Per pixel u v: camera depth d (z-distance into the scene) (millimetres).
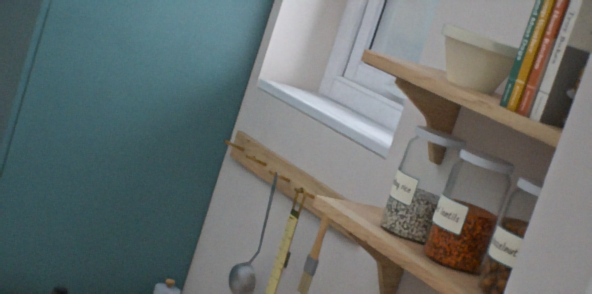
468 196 2018
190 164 2981
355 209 2281
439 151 2302
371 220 2228
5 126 2720
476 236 2031
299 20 2967
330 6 2999
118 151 2872
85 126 2809
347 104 2934
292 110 2801
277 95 2879
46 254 2859
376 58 2213
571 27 1832
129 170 2902
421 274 1995
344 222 2204
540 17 1883
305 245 2655
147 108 2876
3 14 2905
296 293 2650
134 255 2980
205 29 2889
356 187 2535
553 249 1147
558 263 1138
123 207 2924
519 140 2148
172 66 2875
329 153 2642
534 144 2114
